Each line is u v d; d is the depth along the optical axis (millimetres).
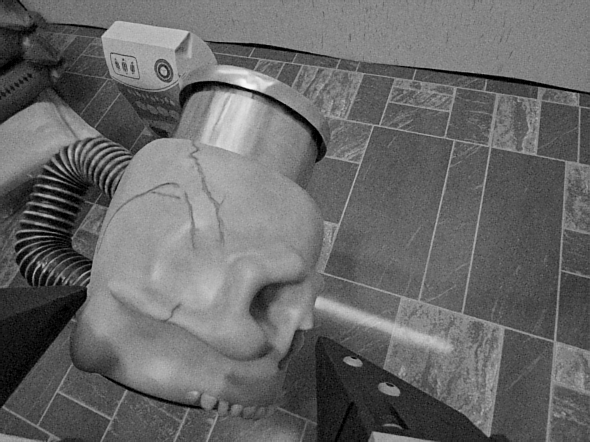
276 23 537
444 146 447
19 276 443
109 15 629
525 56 452
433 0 428
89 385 371
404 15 454
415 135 460
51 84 508
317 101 509
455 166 432
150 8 591
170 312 101
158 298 103
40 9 677
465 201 410
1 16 438
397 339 352
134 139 523
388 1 445
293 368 353
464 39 458
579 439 296
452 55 482
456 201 411
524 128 444
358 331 361
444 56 487
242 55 576
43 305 101
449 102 478
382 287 378
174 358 114
